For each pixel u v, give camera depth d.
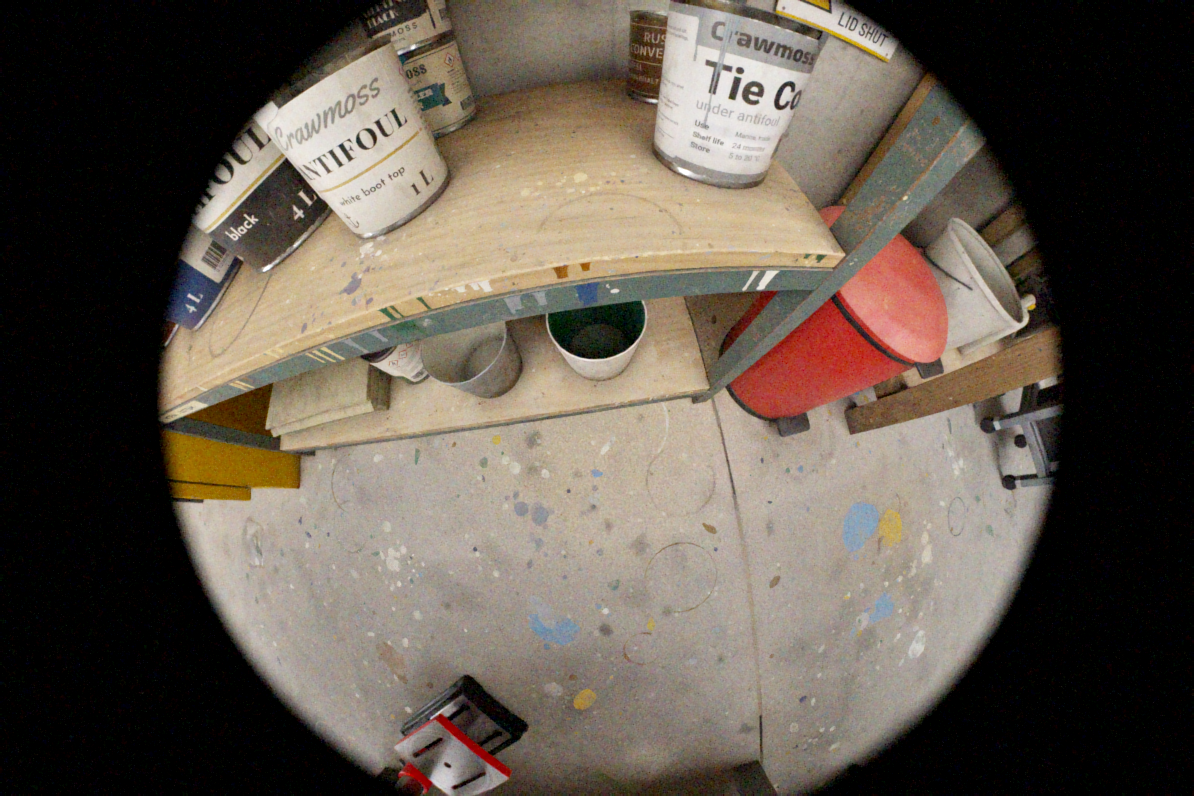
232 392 0.177
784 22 0.067
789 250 0.171
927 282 0.254
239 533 0.490
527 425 0.636
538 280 0.173
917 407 0.414
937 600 0.456
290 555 0.498
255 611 0.410
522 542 0.558
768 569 0.536
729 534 0.564
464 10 0.153
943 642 0.400
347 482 0.580
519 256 0.165
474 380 0.395
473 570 0.535
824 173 0.451
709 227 0.174
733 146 0.154
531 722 0.415
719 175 0.180
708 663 0.470
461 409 0.513
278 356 0.160
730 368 0.435
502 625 0.498
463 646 0.474
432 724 0.284
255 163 0.099
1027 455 0.572
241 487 0.373
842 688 0.410
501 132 0.223
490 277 0.161
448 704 0.389
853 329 0.285
